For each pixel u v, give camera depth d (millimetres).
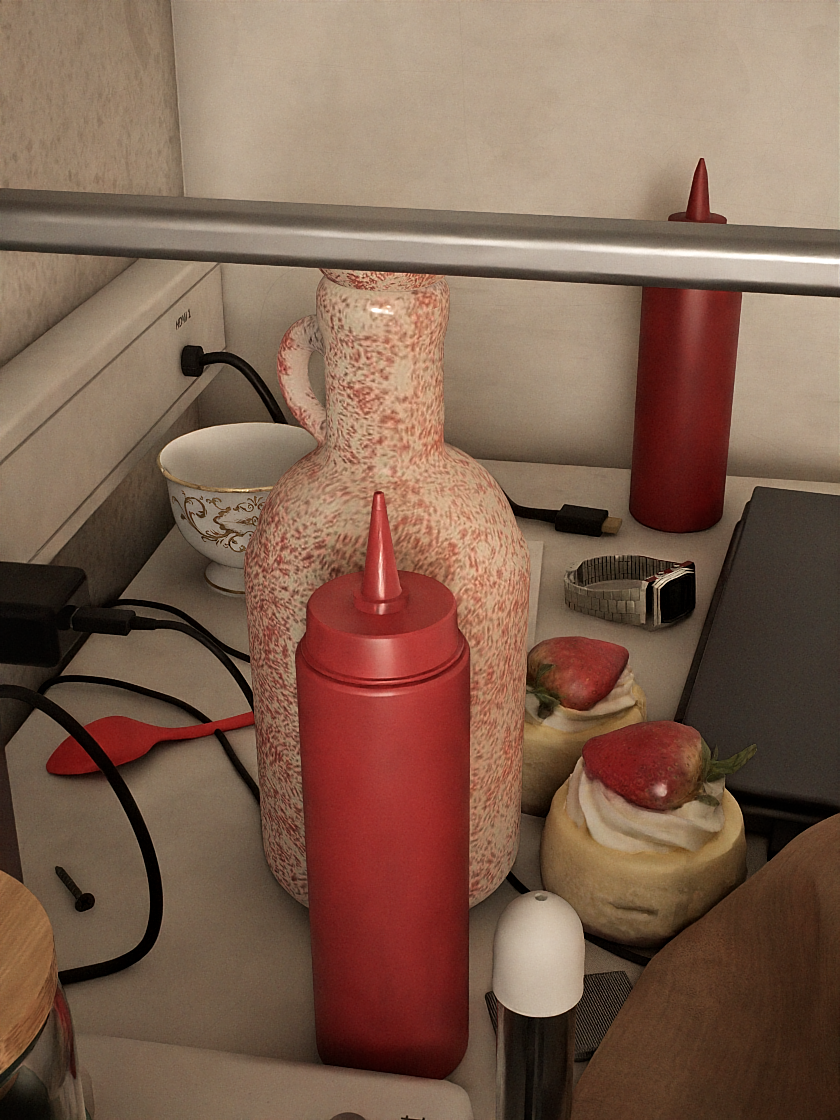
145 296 864
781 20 905
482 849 590
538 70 940
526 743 657
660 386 883
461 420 1047
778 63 915
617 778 593
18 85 761
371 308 515
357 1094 491
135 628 610
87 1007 564
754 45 913
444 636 463
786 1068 515
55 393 737
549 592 852
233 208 353
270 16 955
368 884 486
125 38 892
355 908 492
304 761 485
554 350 1014
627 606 809
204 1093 491
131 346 832
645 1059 529
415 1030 513
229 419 1077
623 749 597
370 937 495
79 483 775
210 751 713
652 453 902
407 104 963
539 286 998
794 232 337
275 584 547
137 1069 501
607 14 920
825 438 1008
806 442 1011
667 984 560
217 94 981
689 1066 526
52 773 696
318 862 495
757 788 644
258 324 1043
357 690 457
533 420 1038
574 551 898
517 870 634
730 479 990
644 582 803
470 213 350
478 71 947
